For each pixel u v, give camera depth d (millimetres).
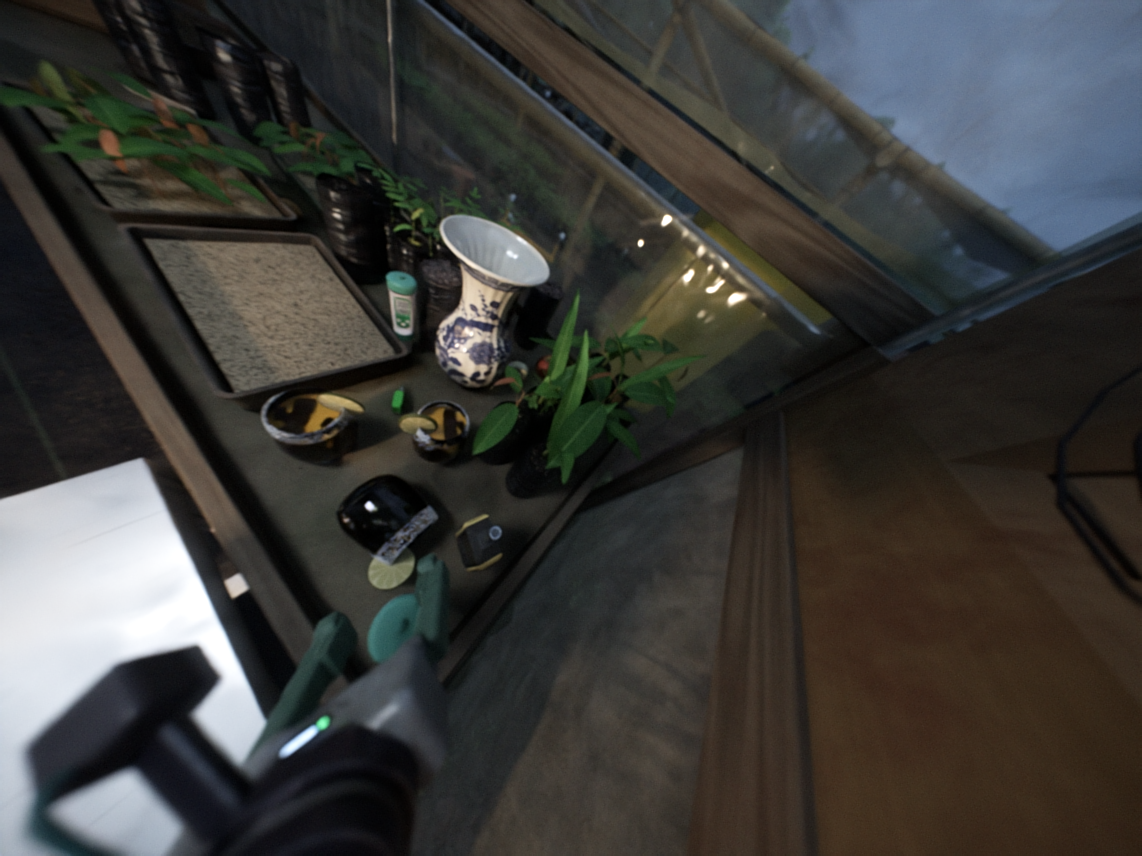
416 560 356
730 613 254
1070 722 113
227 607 287
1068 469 173
